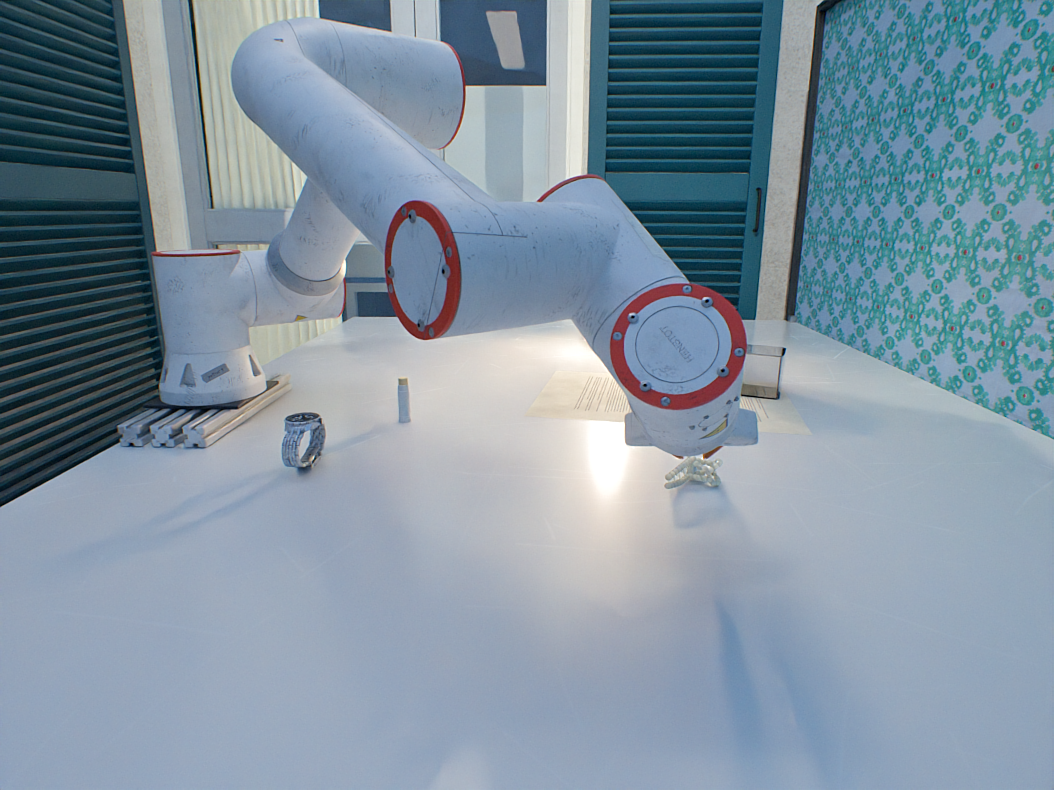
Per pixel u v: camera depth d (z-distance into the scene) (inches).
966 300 42.35
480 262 13.53
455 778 13.78
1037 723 15.17
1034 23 36.10
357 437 34.80
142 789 13.38
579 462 31.45
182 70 81.22
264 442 33.97
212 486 28.47
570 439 34.64
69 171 65.28
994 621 19.09
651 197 75.99
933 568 22.02
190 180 84.83
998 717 15.38
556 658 17.58
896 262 51.13
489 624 19.03
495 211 14.37
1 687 16.20
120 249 73.73
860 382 46.55
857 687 16.45
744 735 14.94
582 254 15.43
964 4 42.41
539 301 15.05
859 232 57.37
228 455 32.12
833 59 62.71
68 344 66.54
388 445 33.63
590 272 15.69
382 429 36.10
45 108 61.99
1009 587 20.85
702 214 76.19
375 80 24.74
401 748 14.55
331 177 17.52
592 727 15.19
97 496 27.36
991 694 16.14
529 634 18.58
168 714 15.44
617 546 23.53
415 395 42.82
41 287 62.00
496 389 44.34
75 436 67.41
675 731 15.07
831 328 63.05
